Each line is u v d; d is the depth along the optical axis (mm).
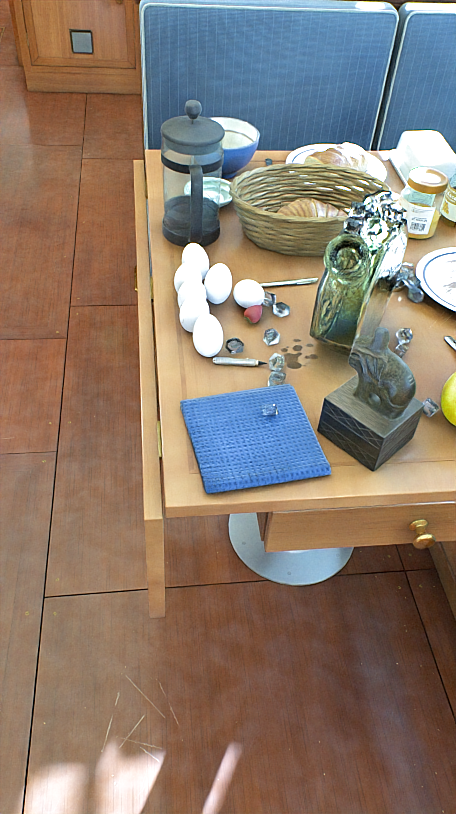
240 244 1132
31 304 2141
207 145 999
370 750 1266
